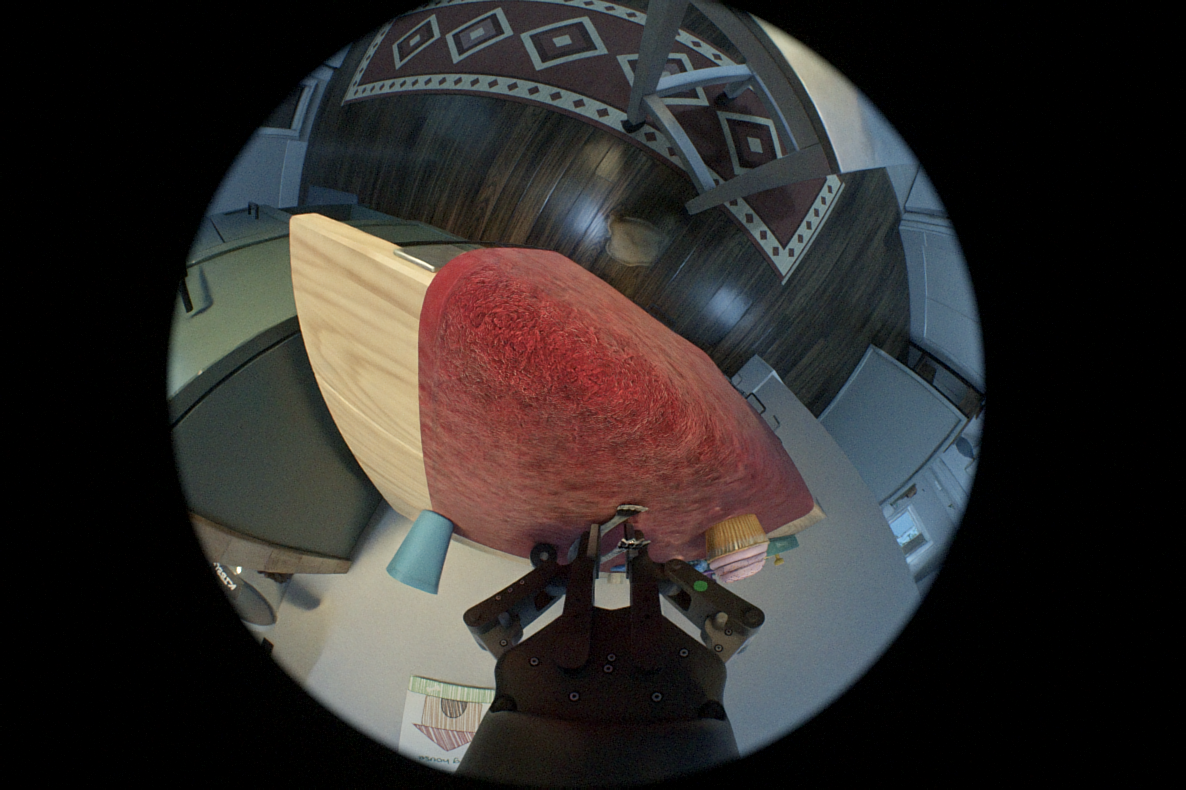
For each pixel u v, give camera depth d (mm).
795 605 163
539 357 61
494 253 70
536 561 174
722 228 475
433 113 257
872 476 363
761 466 91
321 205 242
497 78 201
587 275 165
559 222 545
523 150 398
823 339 586
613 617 53
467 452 98
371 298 57
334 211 311
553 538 179
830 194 233
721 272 562
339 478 190
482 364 63
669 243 543
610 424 72
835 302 474
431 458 111
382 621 154
